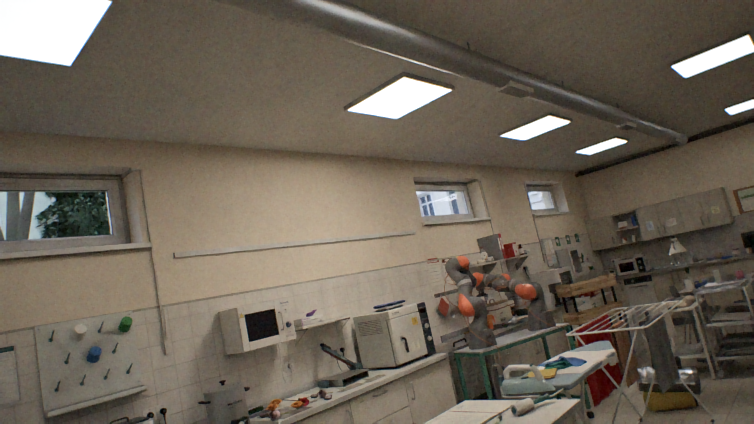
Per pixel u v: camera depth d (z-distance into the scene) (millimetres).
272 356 3808
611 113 4712
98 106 2870
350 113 3853
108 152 3317
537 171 8152
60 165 3098
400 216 5337
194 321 3444
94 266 3078
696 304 5090
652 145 8210
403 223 5343
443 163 6202
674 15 3297
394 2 2464
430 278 5432
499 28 2971
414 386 3972
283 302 3706
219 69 2752
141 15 2143
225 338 3520
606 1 2908
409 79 3365
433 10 2614
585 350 3194
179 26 2282
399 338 4097
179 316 3378
